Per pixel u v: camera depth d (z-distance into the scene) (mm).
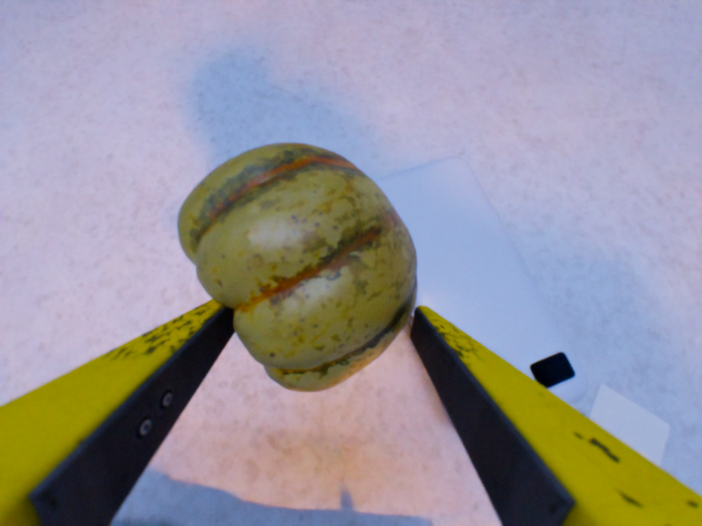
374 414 132
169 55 203
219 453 127
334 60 200
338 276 66
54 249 158
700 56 202
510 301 124
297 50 204
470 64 199
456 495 121
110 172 173
